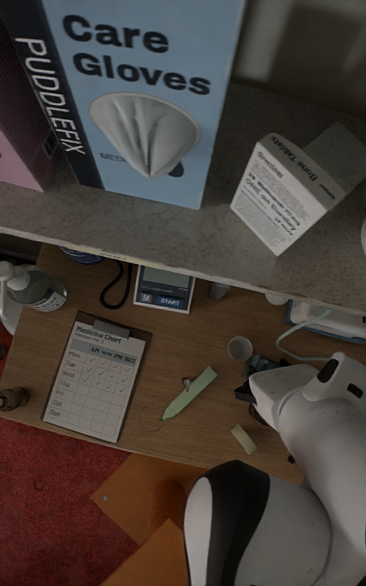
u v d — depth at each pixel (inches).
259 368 22.17
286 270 11.81
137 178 10.80
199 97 6.88
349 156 12.34
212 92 6.67
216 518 9.71
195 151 8.78
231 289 26.99
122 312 26.16
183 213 12.08
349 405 12.85
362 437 10.25
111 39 5.80
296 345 26.28
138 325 26.01
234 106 13.19
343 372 13.78
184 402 24.40
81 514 52.46
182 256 11.73
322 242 12.11
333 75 12.40
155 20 5.26
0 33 7.02
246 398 18.74
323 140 12.43
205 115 7.38
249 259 11.83
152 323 26.09
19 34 5.90
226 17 4.97
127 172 10.55
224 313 26.54
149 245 11.76
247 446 22.49
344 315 23.06
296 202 8.88
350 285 11.81
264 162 8.79
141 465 54.27
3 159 10.17
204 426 24.66
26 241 49.67
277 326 26.53
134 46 5.88
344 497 9.09
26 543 50.81
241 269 11.74
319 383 14.11
